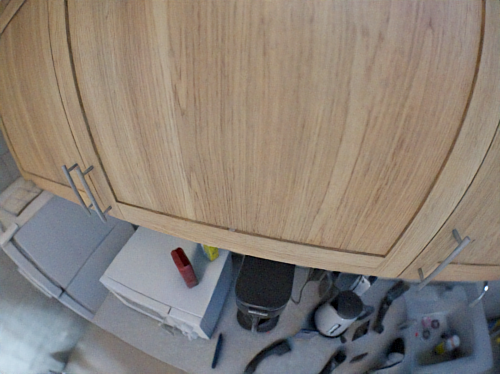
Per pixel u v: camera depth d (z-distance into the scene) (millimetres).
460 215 232
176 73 235
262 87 225
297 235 368
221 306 791
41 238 527
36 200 549
